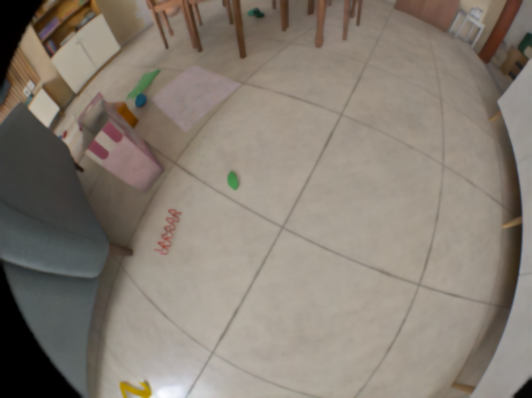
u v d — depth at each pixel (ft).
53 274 0.363
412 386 0.801
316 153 1.937
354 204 1.711
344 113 2.180
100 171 1.857
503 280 1.172
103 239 0.950
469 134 2.150
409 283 1.370
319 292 1.384
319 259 1.507
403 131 2.091
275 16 3.770
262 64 2.646
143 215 1.622
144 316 1.139
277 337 1.200
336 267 1.474
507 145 2.132
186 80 2.571
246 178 1.819
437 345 1.011
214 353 1.077
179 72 2.718
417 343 1.072
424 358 0.966
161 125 2.156
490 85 3.112
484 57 3.881
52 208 0.487
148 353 0.926
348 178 1.822
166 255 1.464
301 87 2.377
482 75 3.305
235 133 2.051
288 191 1.765
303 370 1.042
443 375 0.774
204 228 1.602
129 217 1.599
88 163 1.927
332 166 1.876
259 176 1.828
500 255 1.337
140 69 3.042
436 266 1.412
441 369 0.831
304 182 1.804
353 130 2.071
